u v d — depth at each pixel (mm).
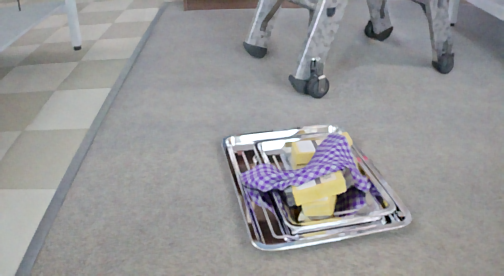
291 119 1317
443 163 1100
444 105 1400
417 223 903
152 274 793
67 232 888
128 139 1225
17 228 894
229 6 2505
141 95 1481
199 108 1387
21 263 799
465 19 2430
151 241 870
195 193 1009
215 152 1161
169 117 1337
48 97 1490
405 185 1022
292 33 2080
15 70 1748
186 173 1079
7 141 1223
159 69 1689
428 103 1413
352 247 849
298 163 1097
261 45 1753
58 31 2244
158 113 1361
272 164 1104
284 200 976
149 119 1328
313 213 916
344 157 989
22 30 1443
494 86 1549
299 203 912
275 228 900
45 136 1246
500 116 1333
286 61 1745
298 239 873
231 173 1037
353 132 1246
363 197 981
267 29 1730
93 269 799
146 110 1381
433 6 1506
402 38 2039
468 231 872
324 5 1329
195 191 1015
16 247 842
